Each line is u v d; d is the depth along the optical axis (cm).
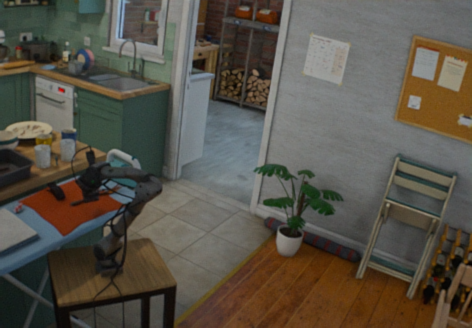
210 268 289.2
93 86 337.6
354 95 296.1
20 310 192.6
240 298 264.4
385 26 271.4
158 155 394.2
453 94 259.8
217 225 342.7
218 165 453.5
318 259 316.7
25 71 374.6
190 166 441.0
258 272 292.5
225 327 238.4
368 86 289.1
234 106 675.9
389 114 286.9
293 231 312.6
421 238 297.6
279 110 329.1
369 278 300.8
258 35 644.7
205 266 290.4
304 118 320.4
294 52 309.9
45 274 173.8
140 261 165.7
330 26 290.7
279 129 333.6
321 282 290.5
